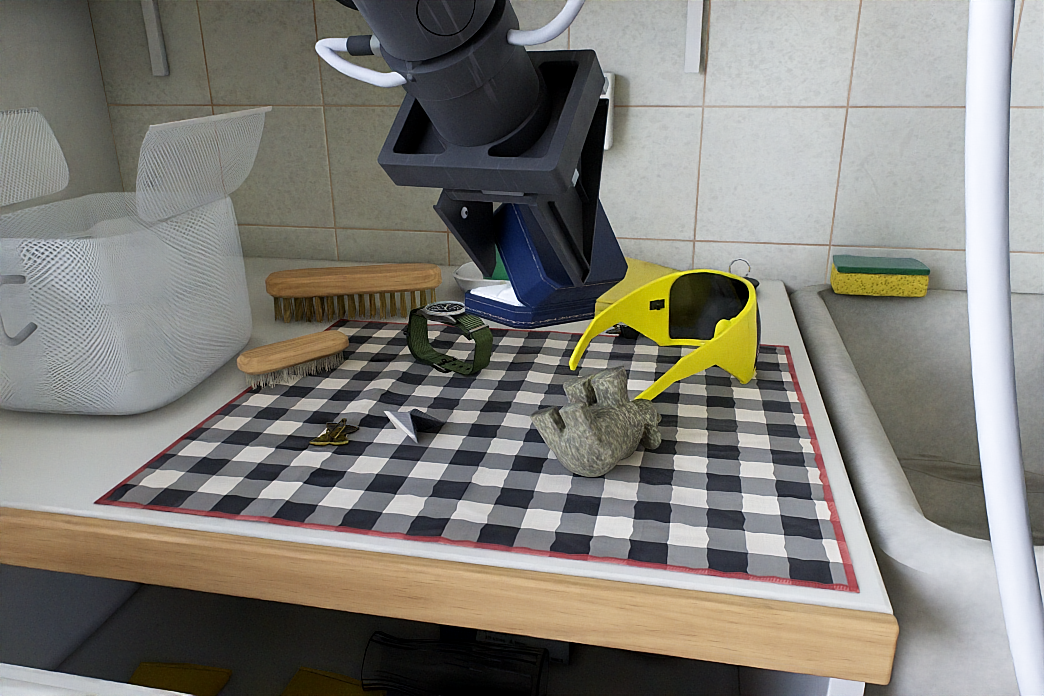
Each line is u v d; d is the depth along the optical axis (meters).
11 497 0.492
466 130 0.371
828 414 0.620
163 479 0.509
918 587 0.433
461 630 1.003
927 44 0.818
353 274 0.786
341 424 0.570
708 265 0.944
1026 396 0.883
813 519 0.457
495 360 0.695
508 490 0.491
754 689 0.779
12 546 0.477
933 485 0.938
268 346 0.652
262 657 0.993
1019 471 0.131
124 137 1.045
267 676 0.963
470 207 0.446
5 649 0.904
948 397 0.901
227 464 0.526
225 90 0.993
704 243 0.936
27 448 0.553
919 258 0.892
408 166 0.393
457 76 0.339
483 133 0.373
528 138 0.383
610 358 0.698
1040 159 0.833
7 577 0.900
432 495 0.486
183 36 0.980
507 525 0.455
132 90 1.020
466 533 0.447
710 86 0.875
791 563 0.419
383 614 0.435
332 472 0.515
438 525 0.455
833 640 0.382
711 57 0.865
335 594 0.438
